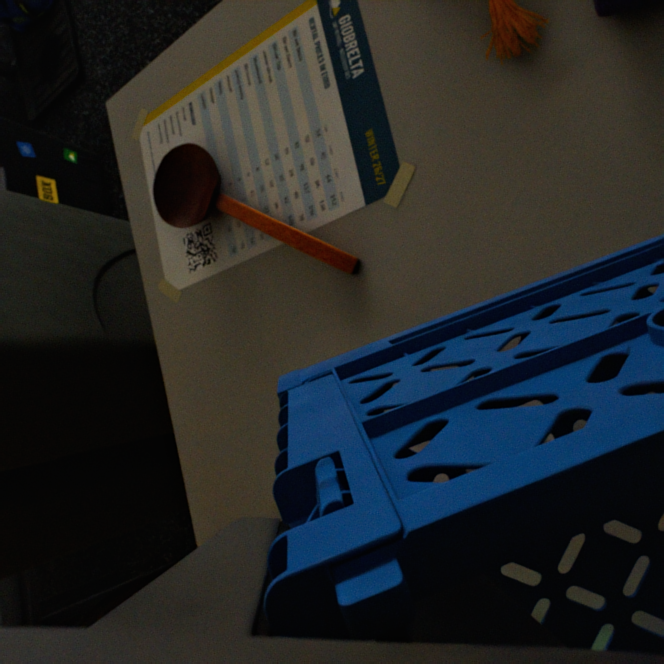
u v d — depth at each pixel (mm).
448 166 429
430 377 131
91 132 1907
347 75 480
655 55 356
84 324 724
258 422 525
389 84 458
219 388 553
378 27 465
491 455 80
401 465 87
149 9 1761
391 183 455
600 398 86
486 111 414
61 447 770
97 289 824
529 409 91
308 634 61
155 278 607
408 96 449
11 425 668
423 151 441
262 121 530
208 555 80
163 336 598
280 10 522
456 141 426
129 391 793
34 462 756
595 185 373
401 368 150
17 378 634
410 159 447
